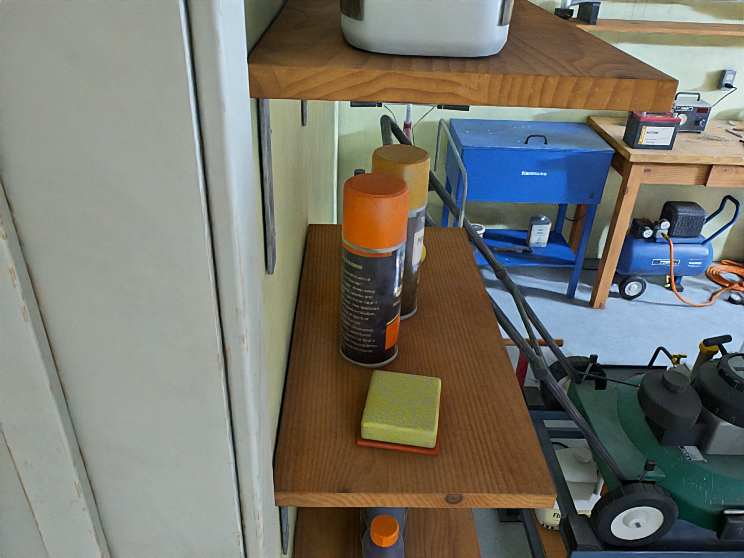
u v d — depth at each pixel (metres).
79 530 0.352
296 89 0.344
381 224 0.576
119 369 0.306
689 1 3.094
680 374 1.514
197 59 0.235
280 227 0.573
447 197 1.493
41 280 0.278
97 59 0.229
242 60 0.273
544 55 0.392
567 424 2.582
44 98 0.236
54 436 0.313
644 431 1.610
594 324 3.229
